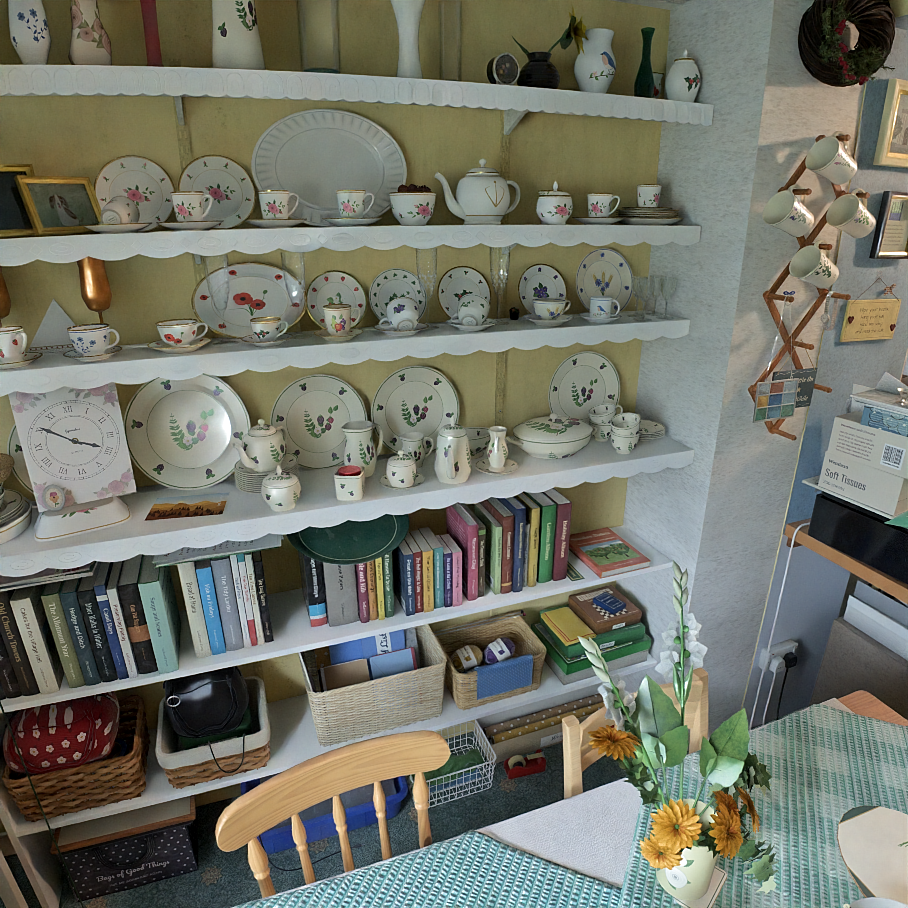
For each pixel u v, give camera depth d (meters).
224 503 1.503
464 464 1.591
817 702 2.109
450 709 1.942
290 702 1.969
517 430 1.774
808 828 1.118
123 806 1.592
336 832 1.924
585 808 1.179
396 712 1.835
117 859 1.700
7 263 1.160
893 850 1.061
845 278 1.712
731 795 0.938
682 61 1.544
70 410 1.325
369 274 1.633
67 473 1.359
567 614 2.144
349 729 1.797
